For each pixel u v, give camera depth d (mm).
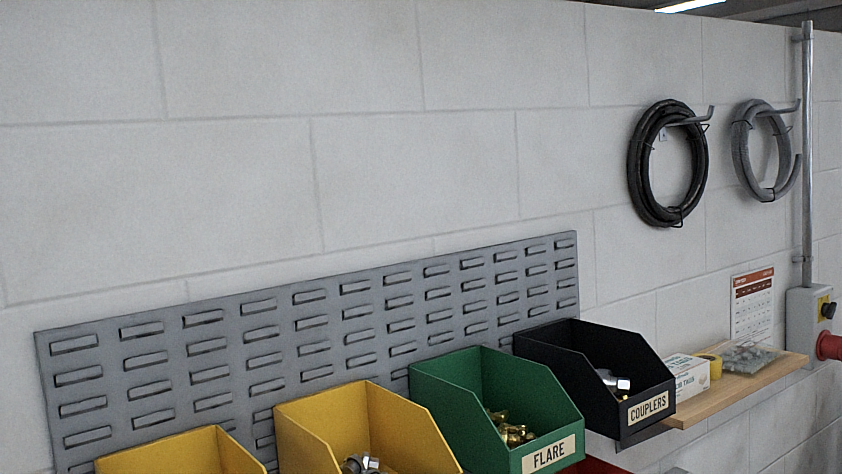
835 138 1950
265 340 910
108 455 790
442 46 1070
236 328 884
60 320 768
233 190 881
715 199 1579
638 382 1150
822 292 1793
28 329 749
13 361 742
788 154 1671
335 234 977
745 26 1612
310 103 939
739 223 1652
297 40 921
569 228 1278
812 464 2005
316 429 952
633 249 1402
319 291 948
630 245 1395
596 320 1345
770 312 1772
